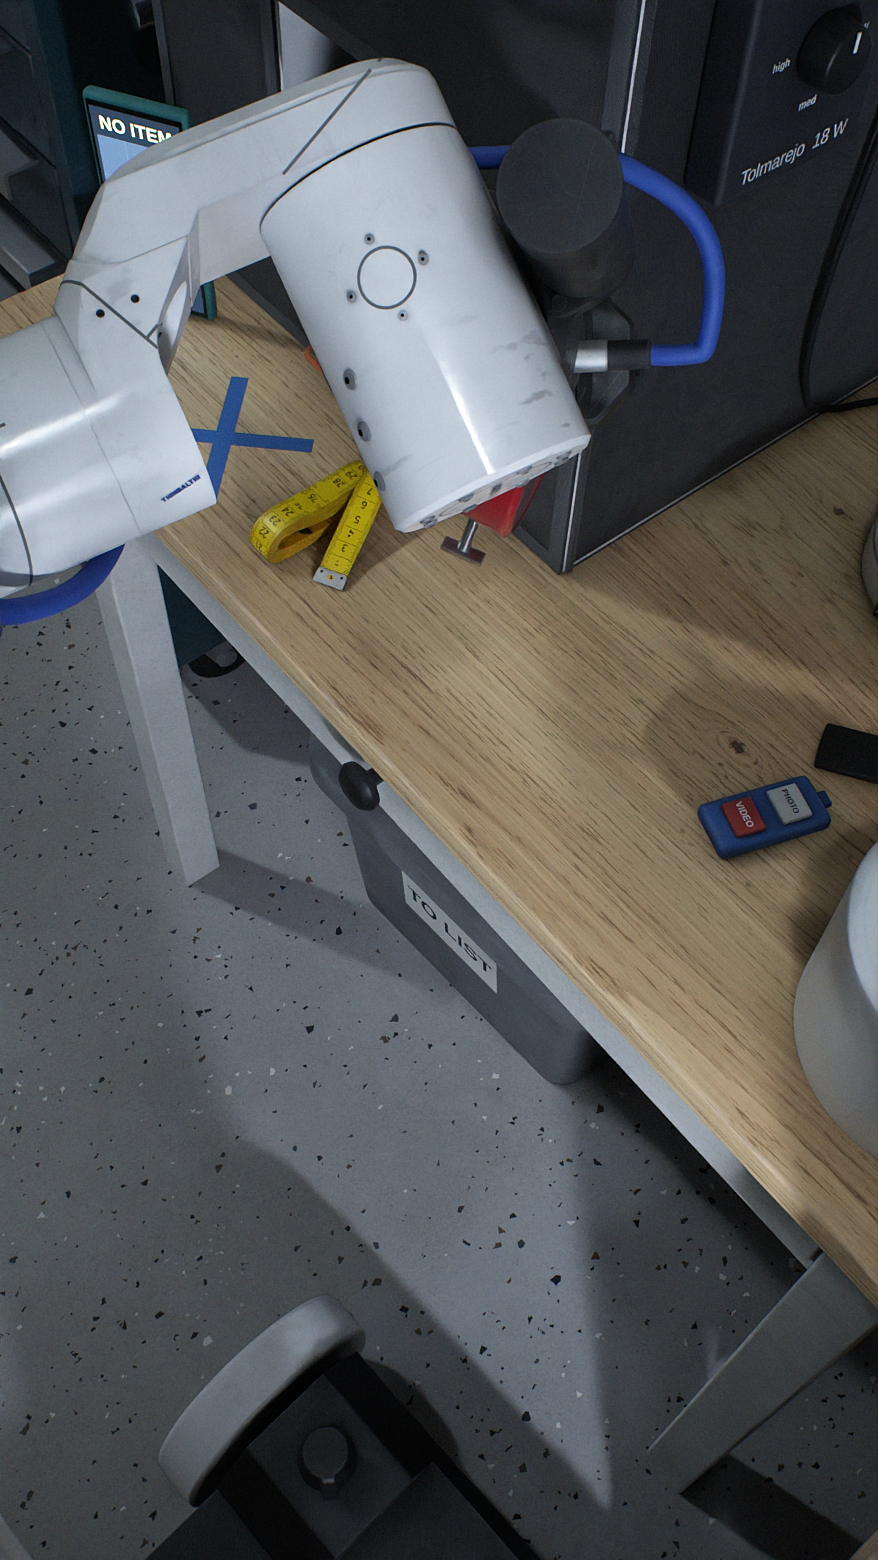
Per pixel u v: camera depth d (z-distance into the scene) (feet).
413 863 4.337
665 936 2.470
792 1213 2.266
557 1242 4.651
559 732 2.706
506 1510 4.214
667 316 2.526
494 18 2.199
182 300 1.386
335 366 1.352
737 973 2.434
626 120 2.102
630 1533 4.187
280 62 2.764
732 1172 2.646
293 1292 4.547
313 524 2.914
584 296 1.510
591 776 2.651
